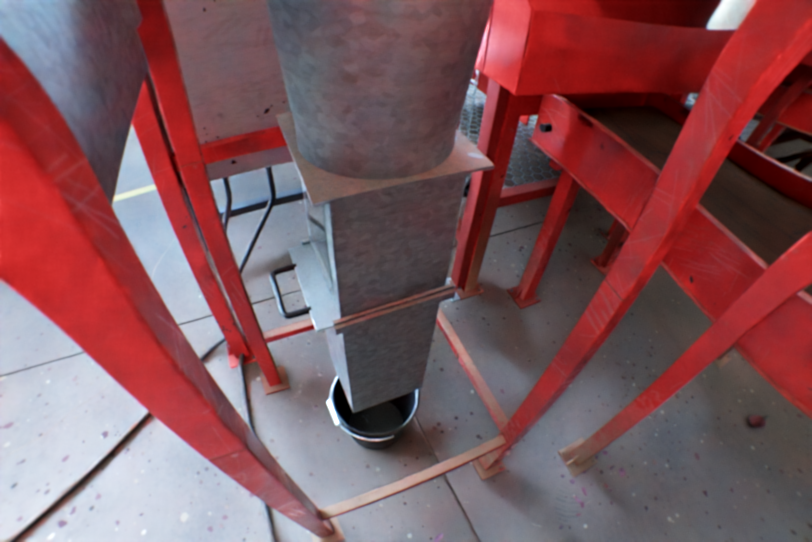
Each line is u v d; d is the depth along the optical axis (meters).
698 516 1.181
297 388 1.484
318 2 0.326
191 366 0.293
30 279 0.161
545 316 1.793
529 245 2.104
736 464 1.309
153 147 0.827
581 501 1.228
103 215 0.186
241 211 1.851
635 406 0.983
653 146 1.211
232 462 0.408
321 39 0.358
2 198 0.133
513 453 1.358
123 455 1.211
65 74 0.271
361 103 0.413
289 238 2.024
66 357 1.447
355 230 0.556
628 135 1.240
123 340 0.216
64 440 1.220
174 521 1.092
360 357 0.820
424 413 1.454
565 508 1.213
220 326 1.360
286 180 2.354
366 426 1.400
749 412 1.464
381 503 1.216
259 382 1.484
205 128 0.917
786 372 0.748
